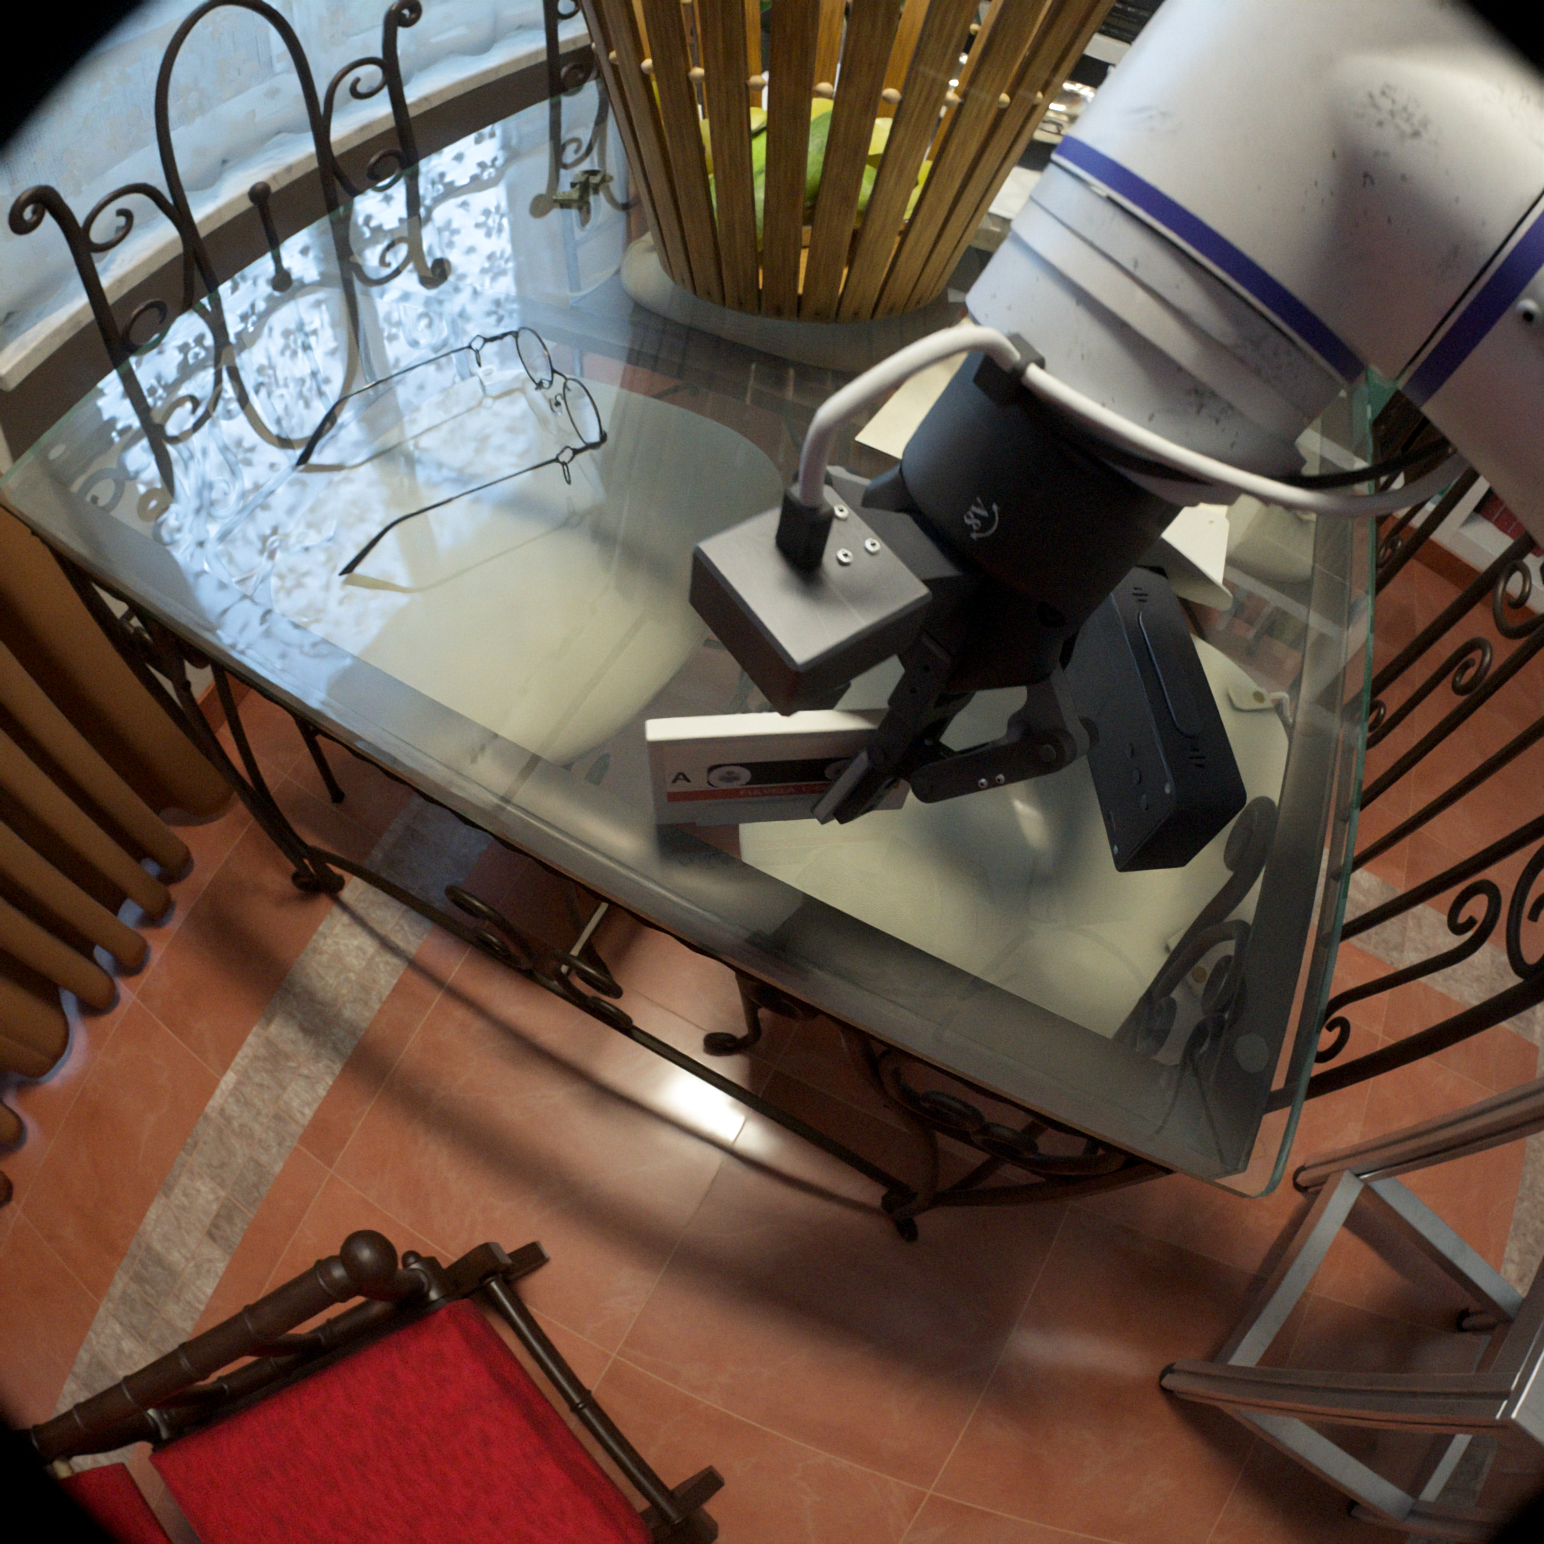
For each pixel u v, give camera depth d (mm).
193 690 1118
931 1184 647
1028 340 194
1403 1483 773
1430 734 569
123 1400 382
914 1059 373
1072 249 178
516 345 489
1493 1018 379
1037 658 258
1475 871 457
